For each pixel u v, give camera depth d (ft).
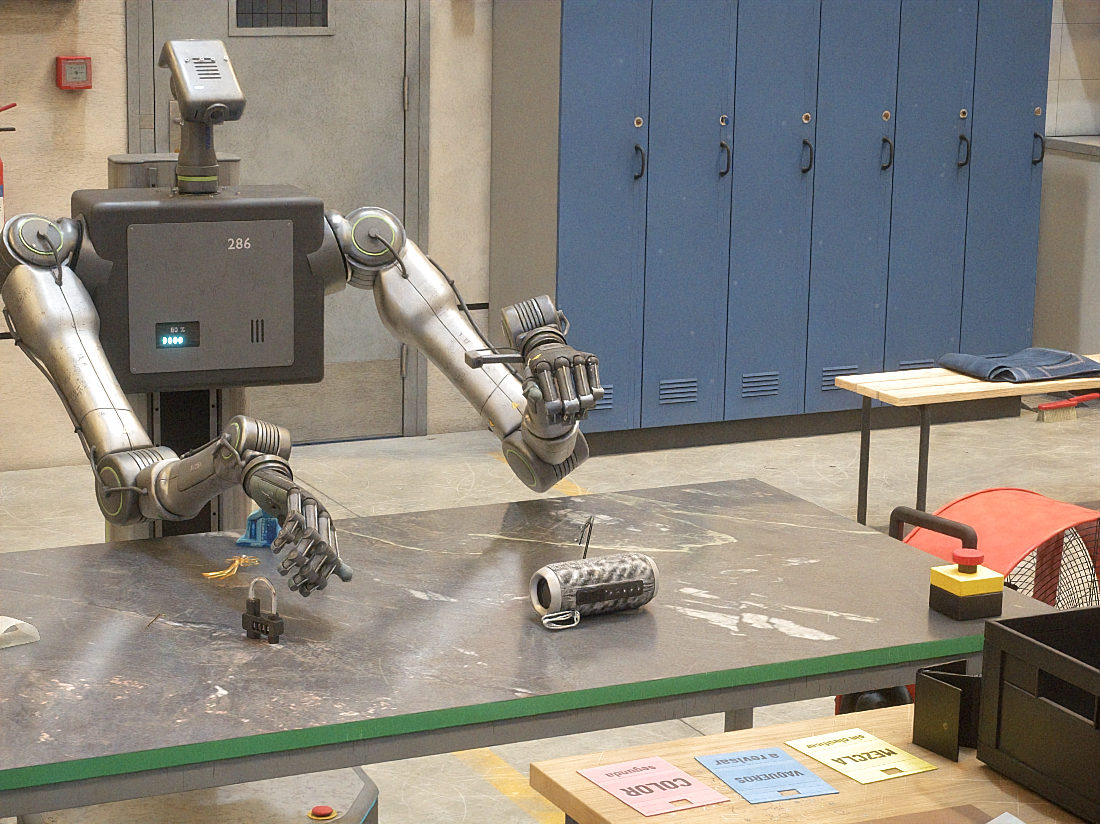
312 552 9.875
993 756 8.646
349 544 11.049
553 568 9.879
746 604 10.217
